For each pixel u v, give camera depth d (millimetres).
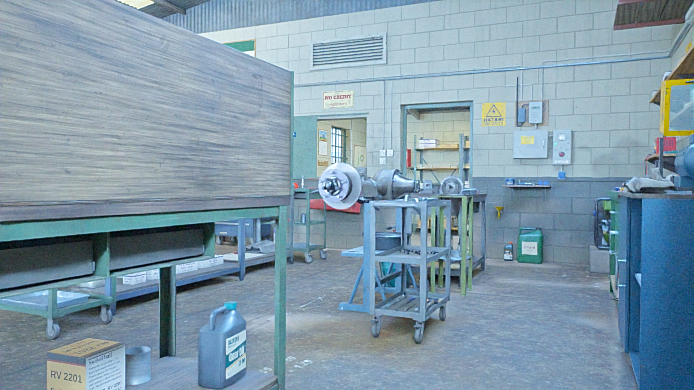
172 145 1492
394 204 2995
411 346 2987
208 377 1938
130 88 1352
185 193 1543
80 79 1218
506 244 6606
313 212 7725
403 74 7139
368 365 2665
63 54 1178
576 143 6265
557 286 4841
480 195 5400
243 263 4993
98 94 1264
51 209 1155
